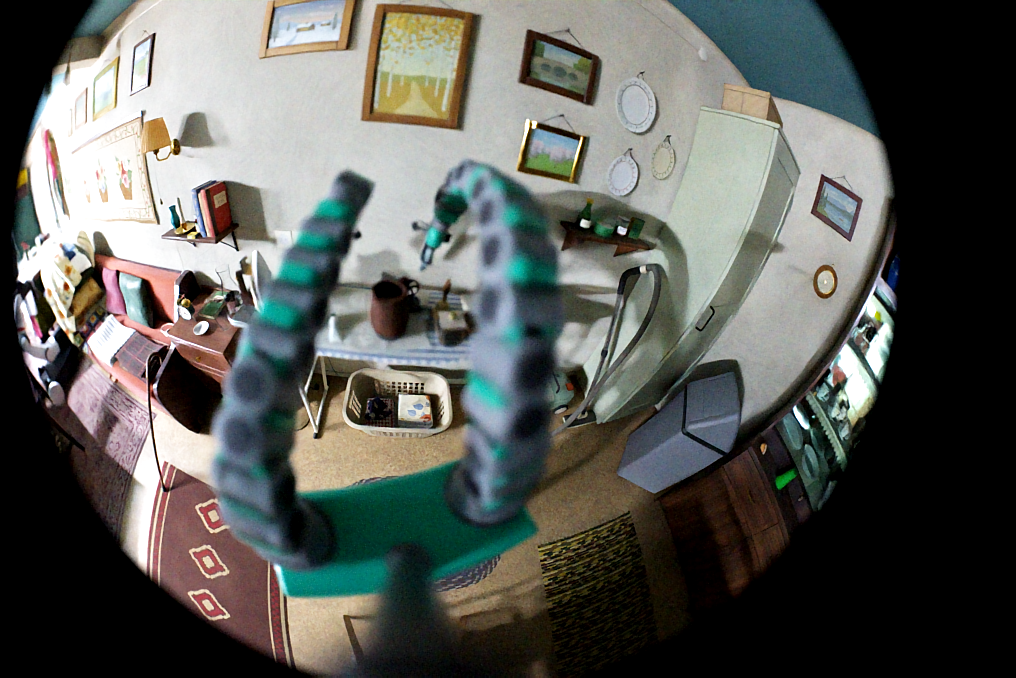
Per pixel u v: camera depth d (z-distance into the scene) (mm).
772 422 388
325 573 184
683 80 705
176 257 908
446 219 717
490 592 463
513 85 751
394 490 391
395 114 758
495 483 279
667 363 986
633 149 890
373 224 973
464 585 499
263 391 248
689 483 634
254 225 904
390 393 1381
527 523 342
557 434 1294
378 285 755
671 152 882
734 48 453
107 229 674
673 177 966
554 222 1044
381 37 619
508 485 293
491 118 809
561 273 1192
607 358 1418
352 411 1139
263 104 668
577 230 965
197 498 444
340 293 932
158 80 439
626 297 1354
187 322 796
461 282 1158
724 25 370
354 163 842
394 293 803
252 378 253
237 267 995
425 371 1495
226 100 618
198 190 658
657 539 537
